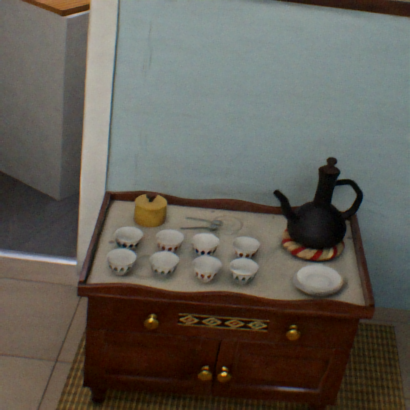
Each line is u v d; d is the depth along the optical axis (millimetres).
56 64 2669
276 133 2293
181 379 2023
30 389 2103
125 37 2165
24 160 2940
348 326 1933
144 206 2085
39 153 2879
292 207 2235
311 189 2381
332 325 1931
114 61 2189
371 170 2343
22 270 2539
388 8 2084
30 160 2921
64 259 2611
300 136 2296
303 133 2291
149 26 2148
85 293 1845
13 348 2230
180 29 2149
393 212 2412
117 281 1895
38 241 2684
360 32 2138
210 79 2218
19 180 3005
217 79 2217
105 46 2165
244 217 2205
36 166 2914
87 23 2653
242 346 1960
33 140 2872
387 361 2359
